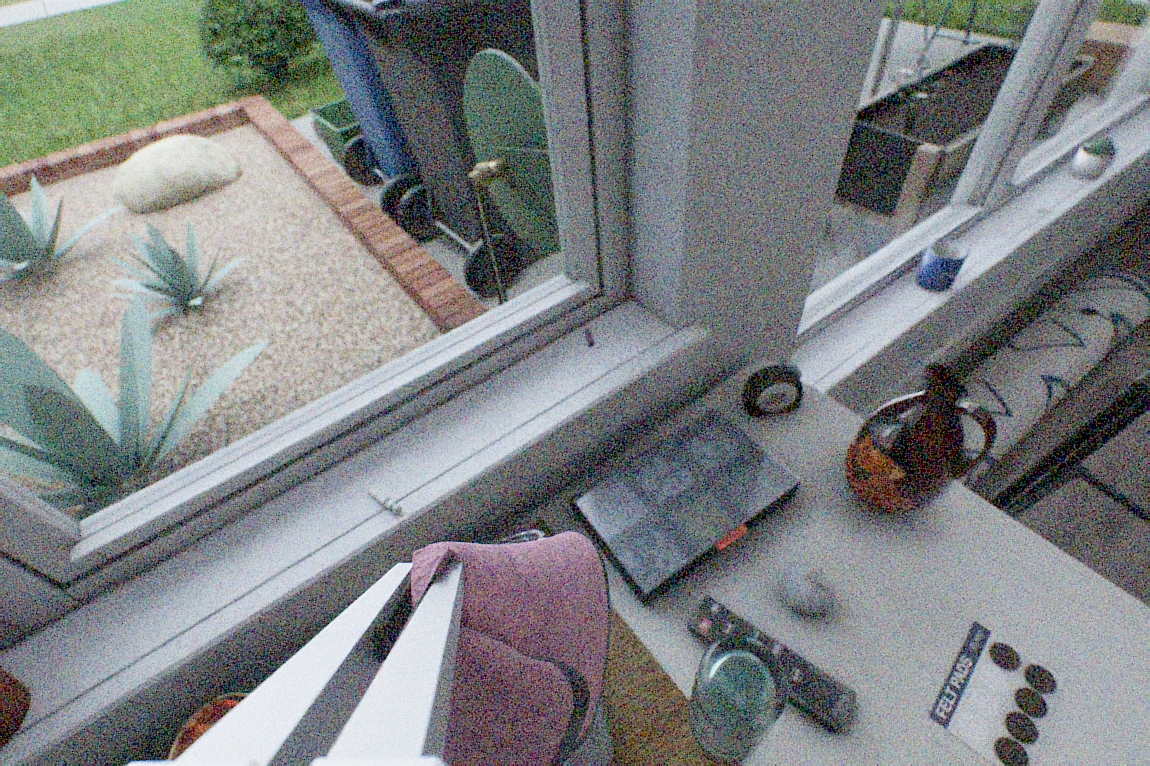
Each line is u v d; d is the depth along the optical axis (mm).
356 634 125
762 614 619
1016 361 1670
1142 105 1843
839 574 641
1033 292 1970
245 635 563
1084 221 1872
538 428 656
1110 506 1446
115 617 545
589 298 768
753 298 826
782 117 633
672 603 635
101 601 557
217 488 559
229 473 564
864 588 628
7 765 467
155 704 542
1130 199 2090
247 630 537
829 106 674
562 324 751
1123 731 523
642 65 564
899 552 652
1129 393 836
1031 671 556
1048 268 1891
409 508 598
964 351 1844
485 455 637
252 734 95
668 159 601
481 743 185
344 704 116
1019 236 1469
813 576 593
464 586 165
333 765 84
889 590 624
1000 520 668
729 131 593
